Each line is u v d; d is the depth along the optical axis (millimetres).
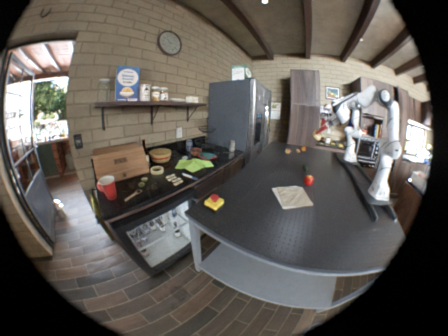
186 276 599
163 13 957
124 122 945
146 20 850
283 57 2383
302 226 361
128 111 962
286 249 274
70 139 562
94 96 695
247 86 1350
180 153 1330
